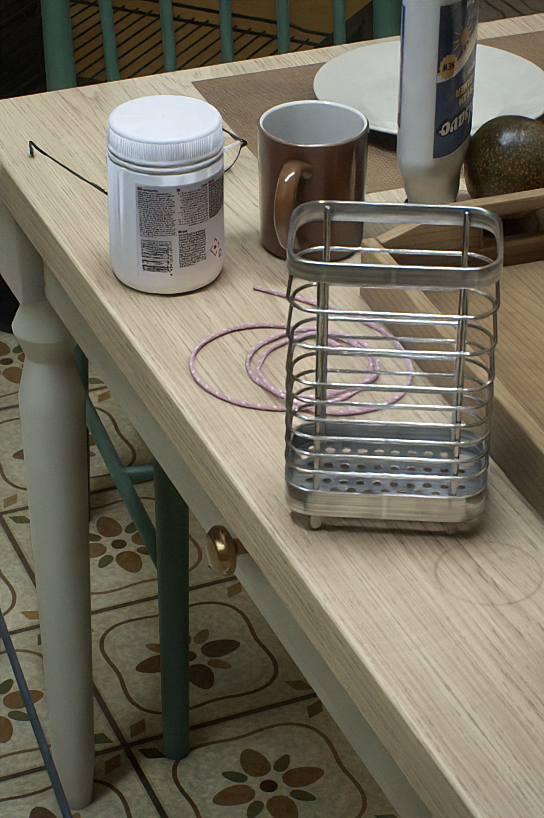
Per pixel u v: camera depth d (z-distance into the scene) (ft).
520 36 6.234
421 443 3.984
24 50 10.368
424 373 4.193
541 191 4.913
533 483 4.155
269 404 4.503
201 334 4.752
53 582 6.463
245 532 4.252
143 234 4.812
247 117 5.728
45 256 5.282
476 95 5.803
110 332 4.872
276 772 7.162
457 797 3.499
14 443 8.875
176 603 6.870
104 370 5.486
